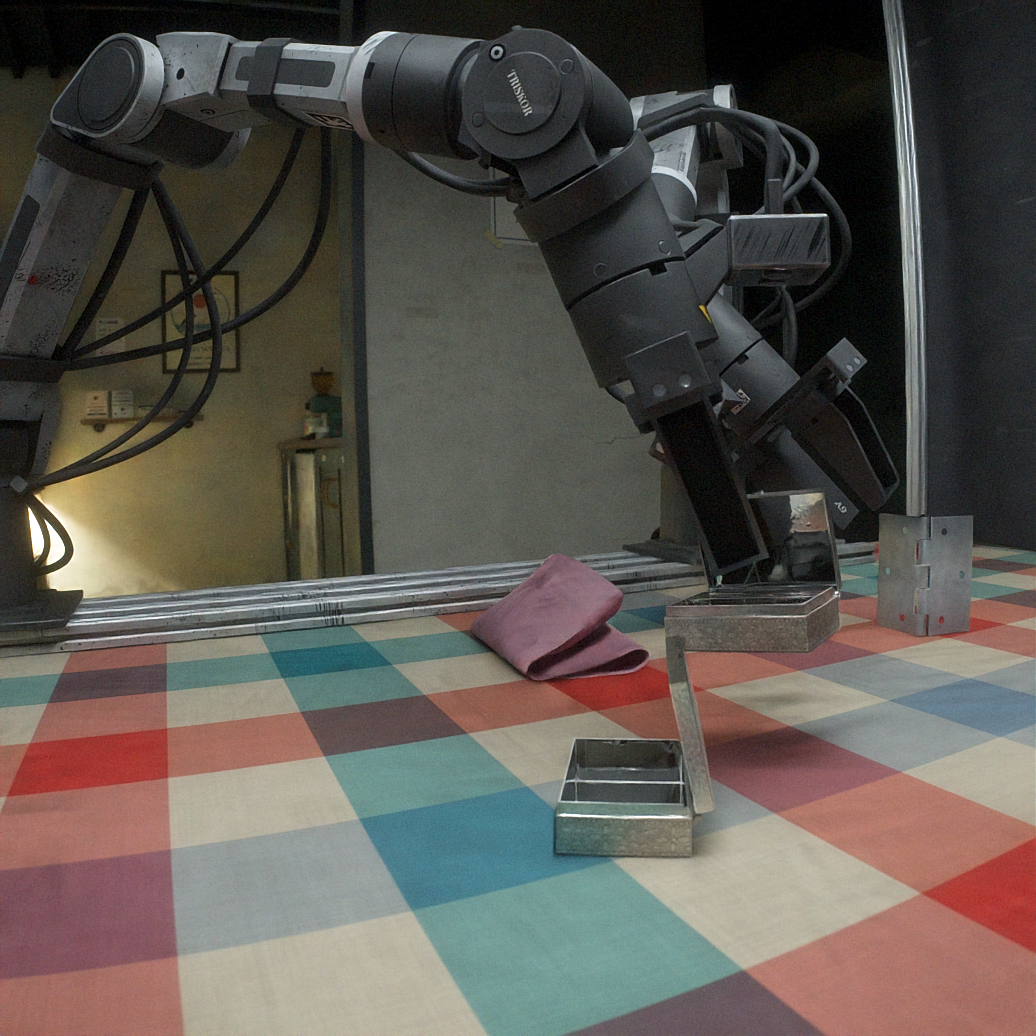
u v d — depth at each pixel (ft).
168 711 1.338
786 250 1.064
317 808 0.973
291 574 14.079
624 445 5.494
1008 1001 0.553
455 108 1.149
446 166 4.832
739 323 1.716
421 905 0.755
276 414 14.228
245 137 1.545
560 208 1.067
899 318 10.024
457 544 5.055
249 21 11.257
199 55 1.294
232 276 13.676
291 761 1.125
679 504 2.620
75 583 12.991
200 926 0.704
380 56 1.159
